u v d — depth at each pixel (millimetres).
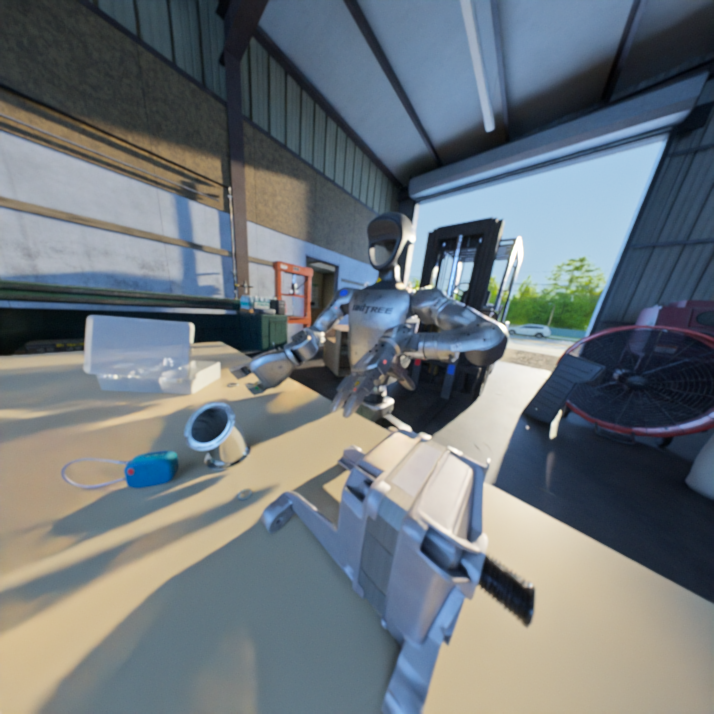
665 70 3233
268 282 3729
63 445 310
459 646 155
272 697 128
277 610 164
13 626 146
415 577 125
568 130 3571
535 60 3153
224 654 142
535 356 6547
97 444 318
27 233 1914
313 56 3178
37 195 1907
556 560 217
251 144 3038
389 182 5863
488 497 286
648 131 3250
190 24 2473
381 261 6126
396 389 2754
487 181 4711
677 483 1469
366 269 5711
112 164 2169
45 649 138
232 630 153
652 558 963
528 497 1238
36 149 1853
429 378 2610
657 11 2629
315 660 143
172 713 121
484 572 143
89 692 125
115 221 2278
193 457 309
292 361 451
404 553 128
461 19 2746
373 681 137
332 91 3664
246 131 2957
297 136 3692
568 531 249
